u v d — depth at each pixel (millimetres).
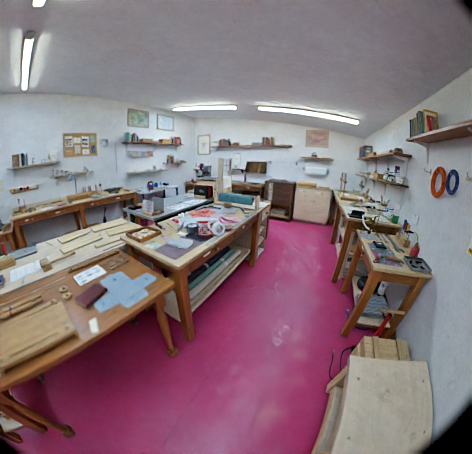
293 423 501
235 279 2080
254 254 2282
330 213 3828
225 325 1397
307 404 612
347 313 1344
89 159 2935
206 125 5267
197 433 484
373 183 2434
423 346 440
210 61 1435
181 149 5178
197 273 1735
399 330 805
